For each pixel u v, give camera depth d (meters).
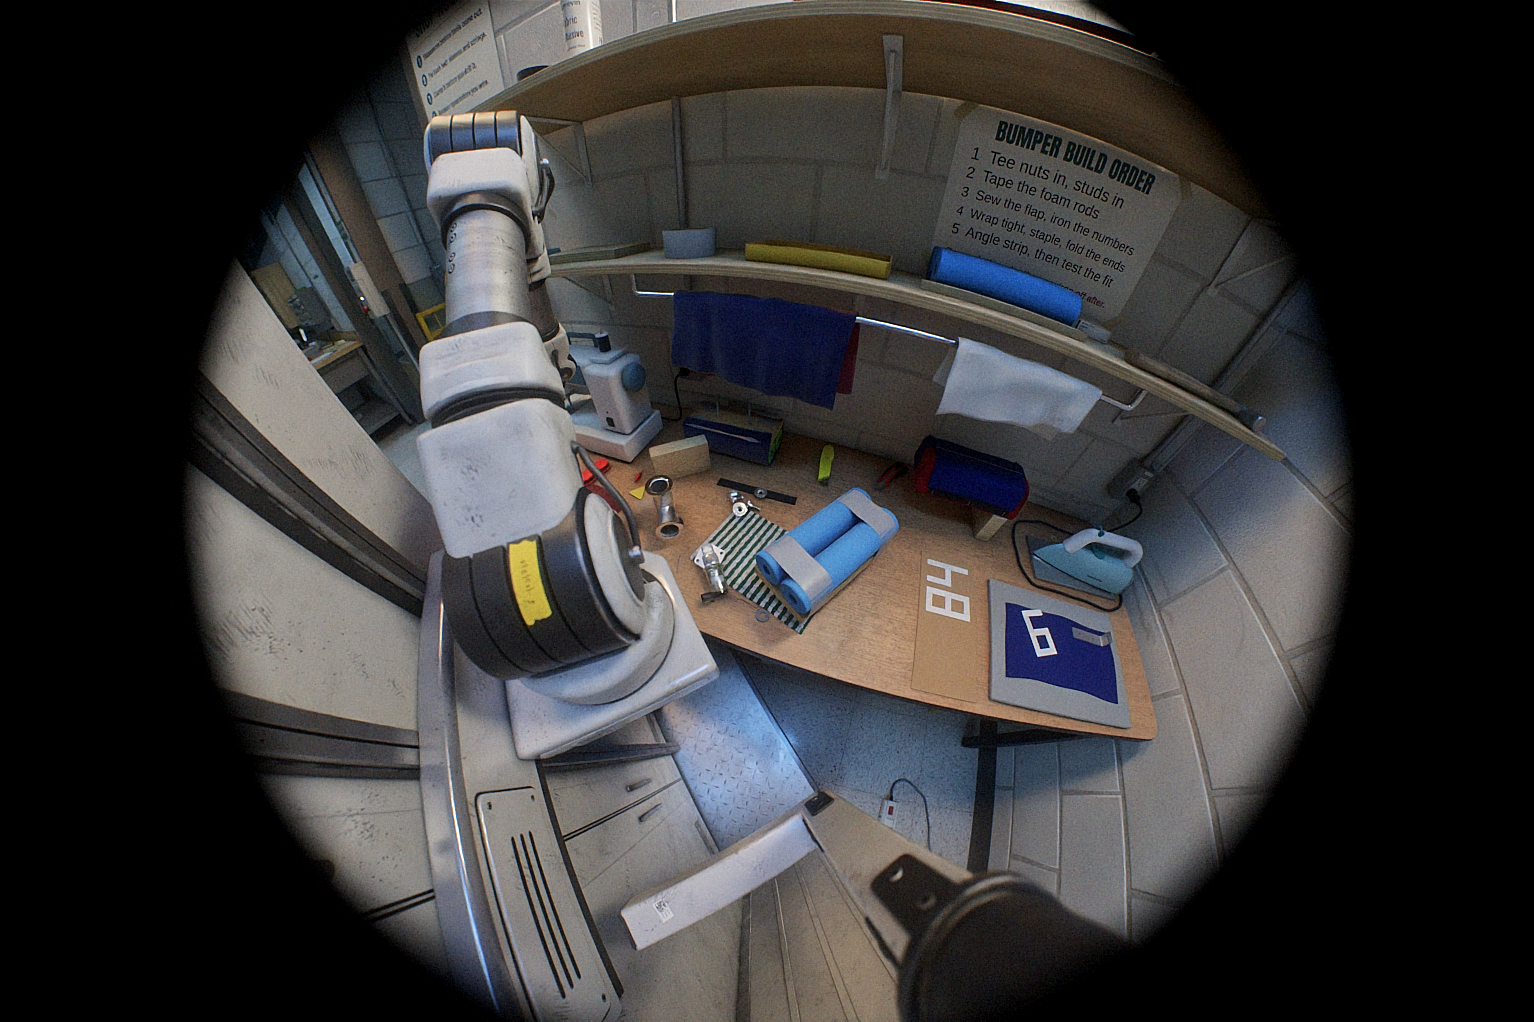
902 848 0.083
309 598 0.104
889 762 0.901
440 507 0.134
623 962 0.151
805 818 0.173
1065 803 0.488
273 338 0.099
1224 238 0.229
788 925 0.349
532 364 0.161
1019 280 0.349
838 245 0.537
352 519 0.140
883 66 0.247
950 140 0.341
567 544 0.155
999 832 0.623
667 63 0.260
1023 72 0.178
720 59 0.260
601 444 0.776
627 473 0.775
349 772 0.079
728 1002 0.197
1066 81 0.163
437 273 1.272
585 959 0.100
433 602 0.189
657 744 0.620
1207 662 0.324
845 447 0.885
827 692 1.077
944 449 0.628
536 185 0.196
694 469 0.773
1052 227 0.368
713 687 0.937
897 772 0.876
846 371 0.517
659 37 0.203
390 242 0.977
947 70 0.223
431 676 0.153
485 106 0.272
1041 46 0.131
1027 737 0.648
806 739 0.961
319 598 0.111
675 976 0.179
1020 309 0.360
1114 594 0.572
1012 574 0.617
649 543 0.639
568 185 0.556
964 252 0.463
